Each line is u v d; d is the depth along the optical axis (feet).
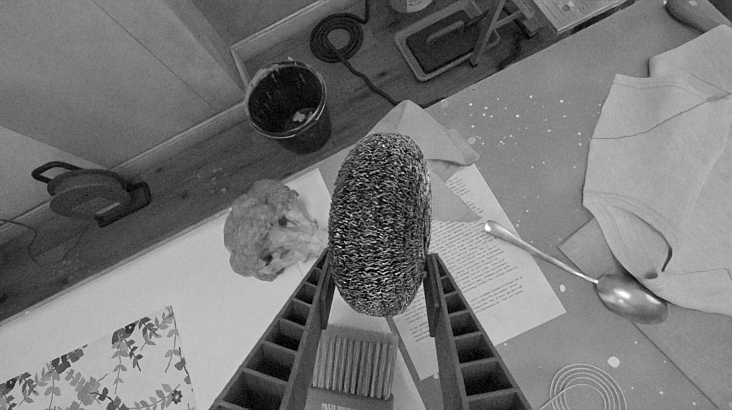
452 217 1.550
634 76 1.615
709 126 1.426
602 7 2.592
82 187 3.966
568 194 1.527
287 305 0.370
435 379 1.424
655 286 1.279
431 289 0.413
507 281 1.475
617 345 1.346
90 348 1.720
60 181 4.054
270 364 0.333
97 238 4.763
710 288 1.310
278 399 0.295
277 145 4.660
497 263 1.501
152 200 4.772
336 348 1.406
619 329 1.359
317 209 1.712
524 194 1.559
